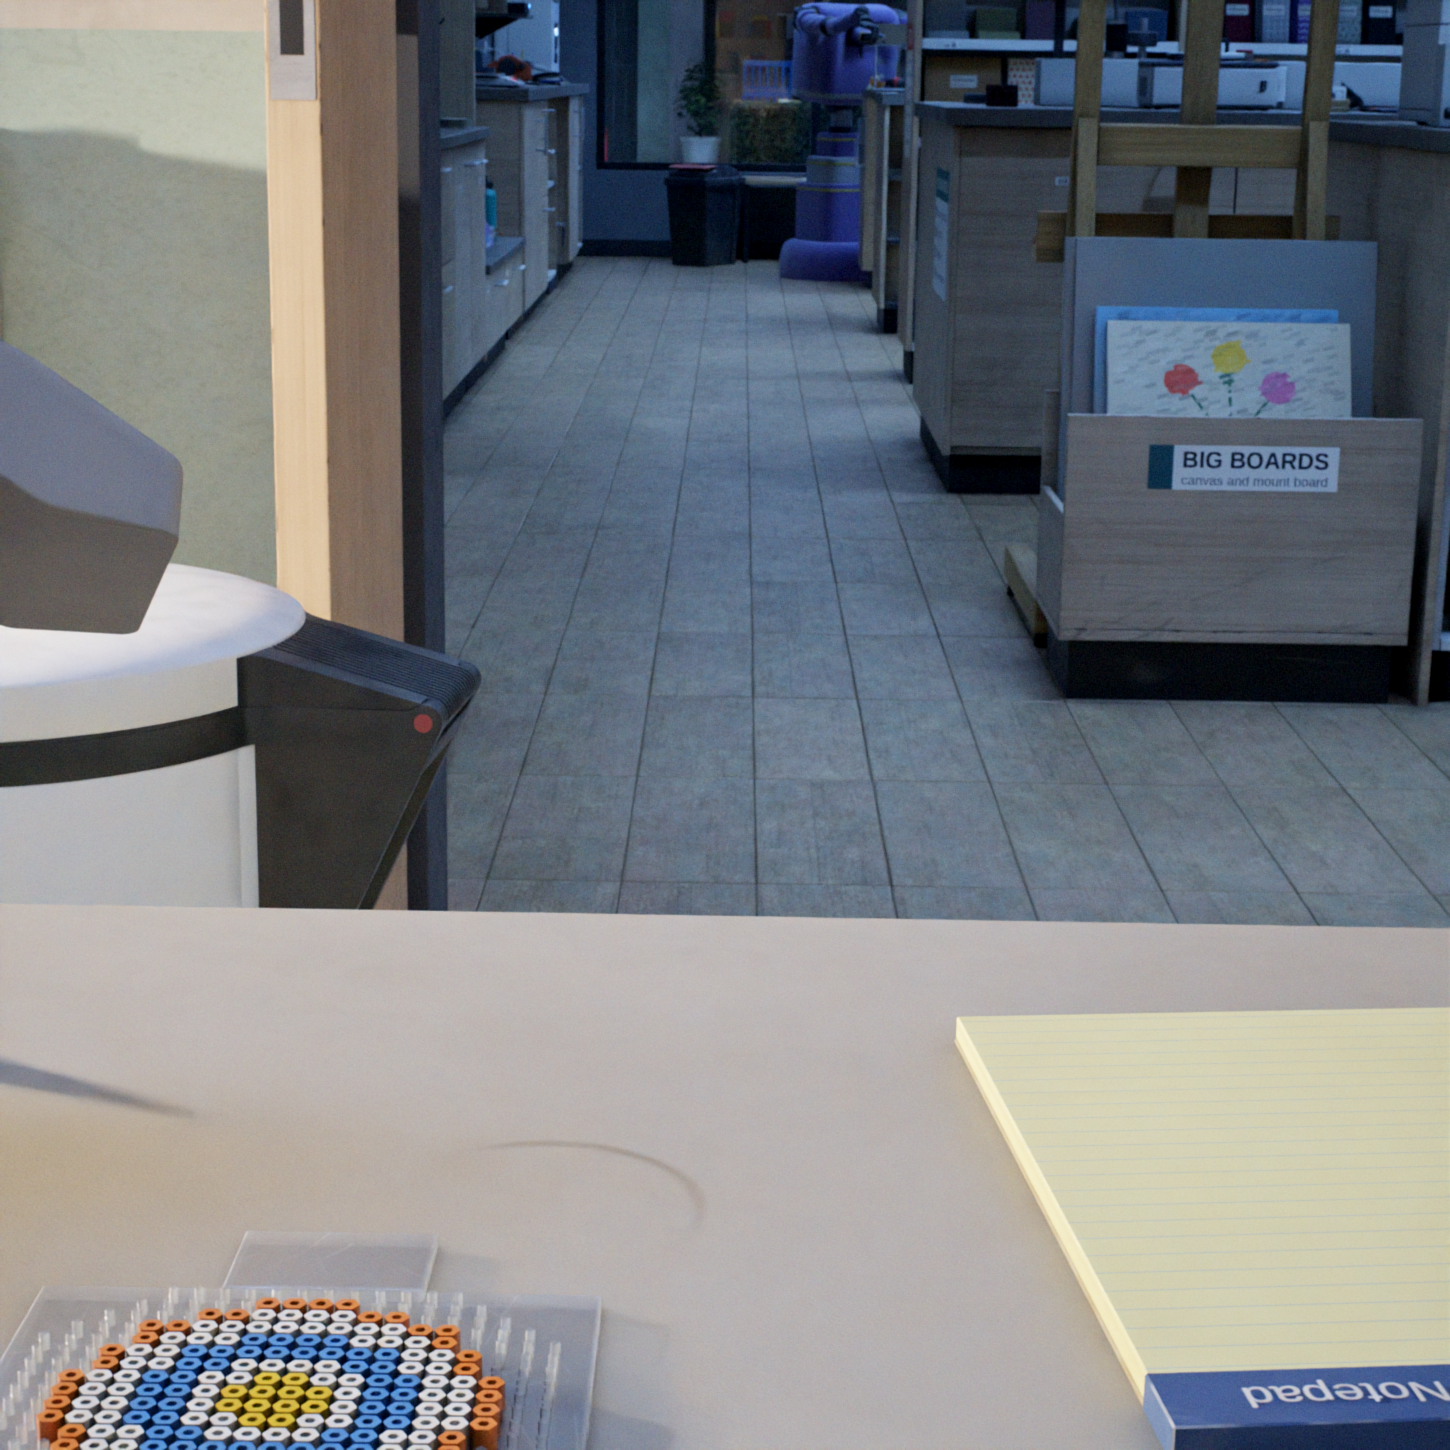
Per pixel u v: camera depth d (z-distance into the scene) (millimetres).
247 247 2282
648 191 14391
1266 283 4462
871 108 12279
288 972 717
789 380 8790
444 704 1384
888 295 10438
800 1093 638
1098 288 4466
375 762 1375
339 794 1381
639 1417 483
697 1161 597
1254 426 4227
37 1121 614
